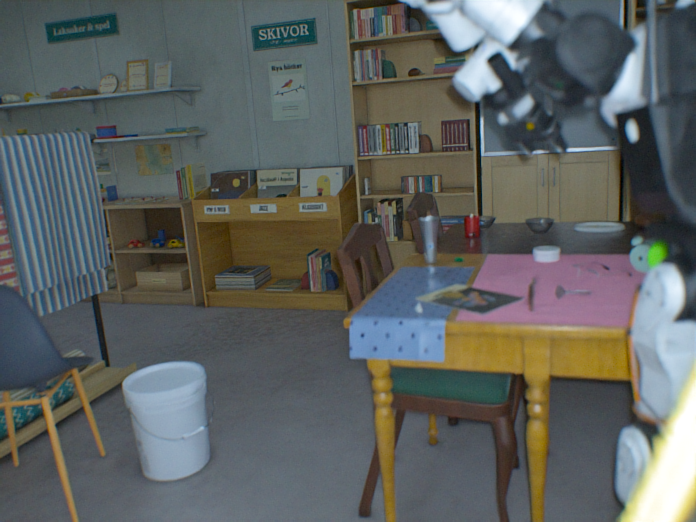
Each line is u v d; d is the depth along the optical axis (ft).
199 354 12.073
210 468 7.988
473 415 6.010
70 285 10.039
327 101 14.618
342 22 14.081
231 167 15.804
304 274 14.631
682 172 3.024
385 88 14.065
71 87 16.745
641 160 3.328
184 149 16.107
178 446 7.691
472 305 5.631
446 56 13.493
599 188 12.156
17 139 8.888
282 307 14.665
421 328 5.289
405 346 5.318
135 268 16.553
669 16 3.030
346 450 8.182
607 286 5.939
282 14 14.471
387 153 13.532
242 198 14.370
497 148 12.581
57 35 16.483
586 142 12.037
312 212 13.754
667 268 3.351
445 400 6.095
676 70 3.007
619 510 6.591
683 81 2.956
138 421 7.637
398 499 7.057
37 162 9.192
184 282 15.693
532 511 5.644
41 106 17.195
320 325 13.265
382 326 5.408
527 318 5.208
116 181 16.977
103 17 15.931
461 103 13.623
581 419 8.539
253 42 14.834
